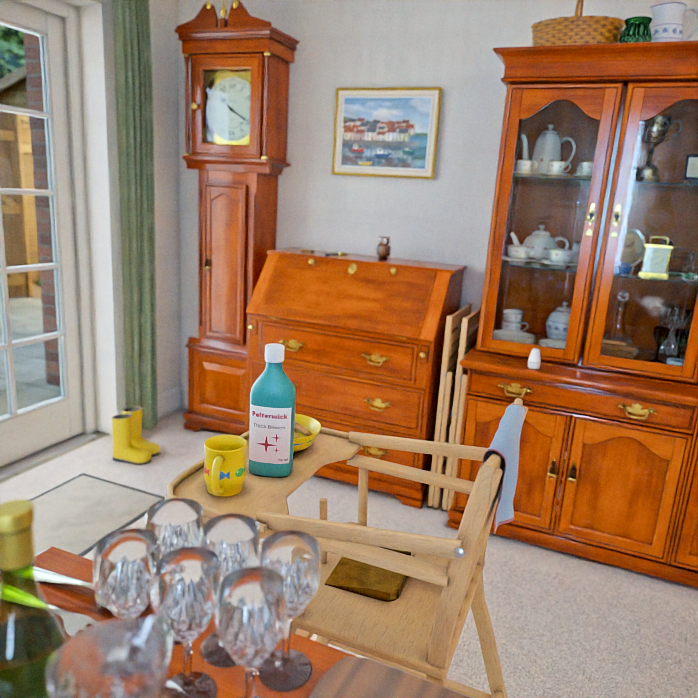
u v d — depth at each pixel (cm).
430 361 251.3
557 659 183.2
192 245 342.4
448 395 253.3
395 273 266.4
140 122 289.0
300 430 138.2
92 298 308.4
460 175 277.4
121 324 311.7
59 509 246.6
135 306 304.1
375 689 70.6
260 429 122.2
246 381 289.4
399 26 274.7
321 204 306.9
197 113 294.8
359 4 279.6
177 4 315.2
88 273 304.6
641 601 213.0
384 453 266.1
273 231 314.0
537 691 170.7
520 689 171.0
